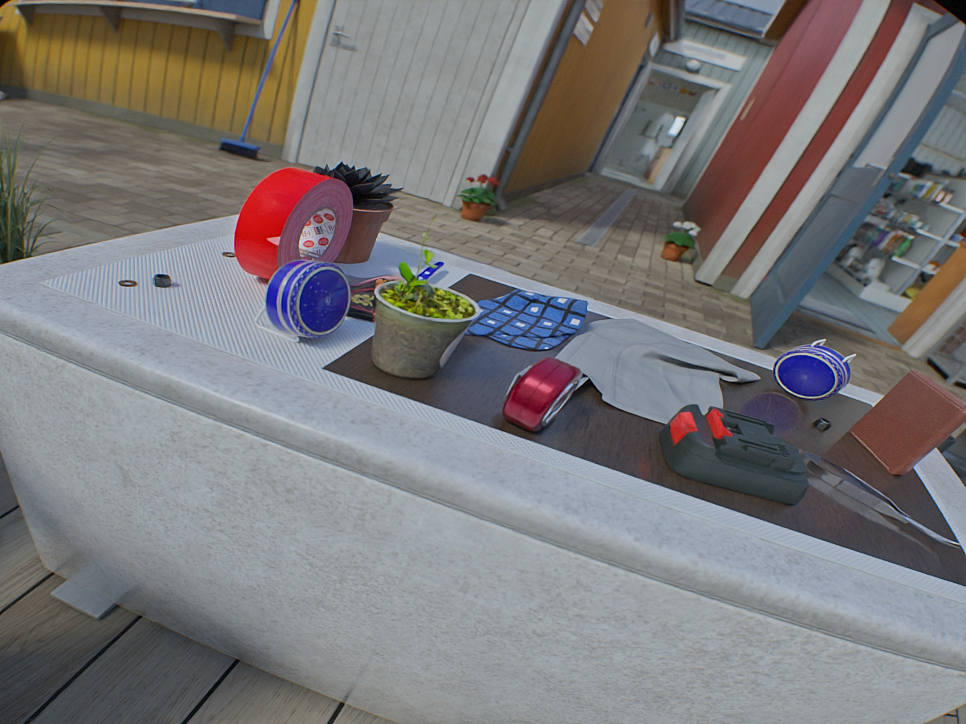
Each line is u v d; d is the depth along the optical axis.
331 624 0.525
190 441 0.422
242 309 0.493
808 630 0.355
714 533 0.374
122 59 3.510
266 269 0.515
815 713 0.405
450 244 2.704
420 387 0.446
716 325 2.594
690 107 12.364
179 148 3.271
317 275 0.434
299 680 0.639
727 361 0.690
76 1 3.071
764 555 0.365
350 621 0.511
